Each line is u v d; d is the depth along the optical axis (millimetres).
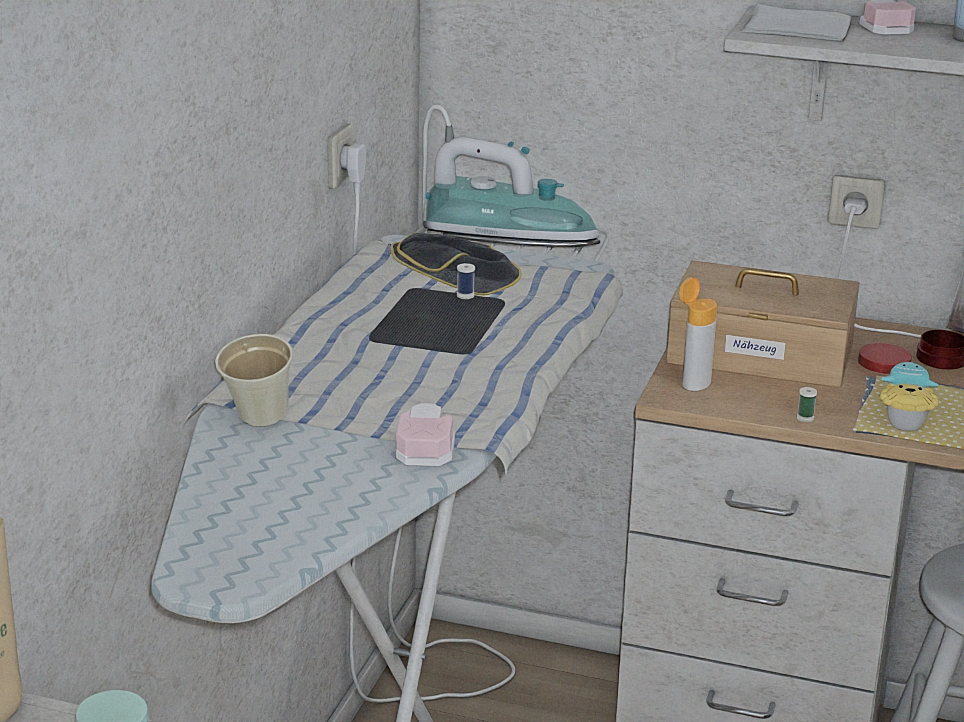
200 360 2298
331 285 2550
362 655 3150
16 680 1703
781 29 2595
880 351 2748
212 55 2198
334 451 2099
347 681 3089
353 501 1991
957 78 2708
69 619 2054
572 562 3275
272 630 2697
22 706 1728
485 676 3242
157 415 2199
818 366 2659
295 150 2502
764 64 2790
